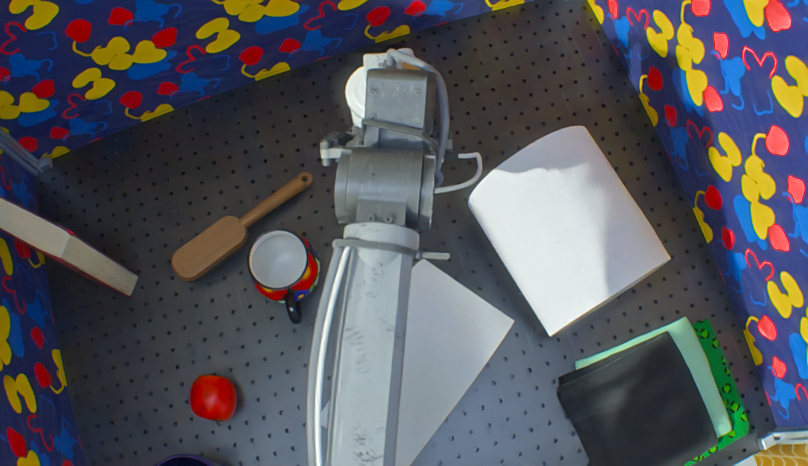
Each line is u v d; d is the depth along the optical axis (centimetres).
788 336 76.6
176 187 95.3
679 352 84.8
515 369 87.4
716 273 91.1
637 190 94.9
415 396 79.1
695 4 75.1
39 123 86.9
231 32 87.0
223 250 88.5
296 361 87.7
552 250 75.5
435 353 75.5
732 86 73.8
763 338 83.1
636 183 95.3
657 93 93.4
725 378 85.6
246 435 84.6
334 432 43.8
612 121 98.3
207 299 90.2
